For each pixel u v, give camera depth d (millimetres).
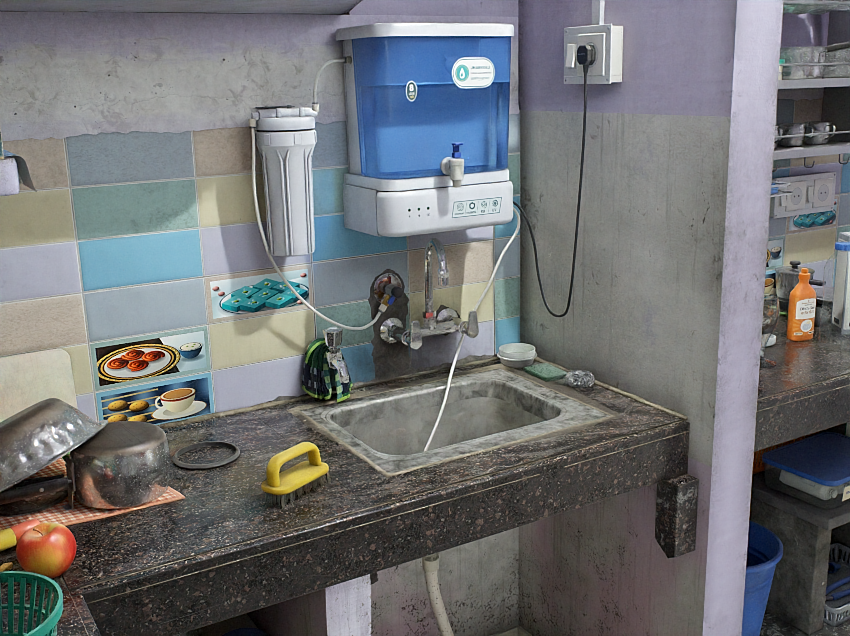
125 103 1771
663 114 1835
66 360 1785
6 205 1693
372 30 1805
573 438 1816
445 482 1634
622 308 2022
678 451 1892
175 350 1909
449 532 1631
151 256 1845
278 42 1901
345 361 2046
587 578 2272
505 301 2314
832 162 2849
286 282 1943
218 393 1976
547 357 2281
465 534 1650
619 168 1965
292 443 1826
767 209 1793
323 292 2054
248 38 1869
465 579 2442
